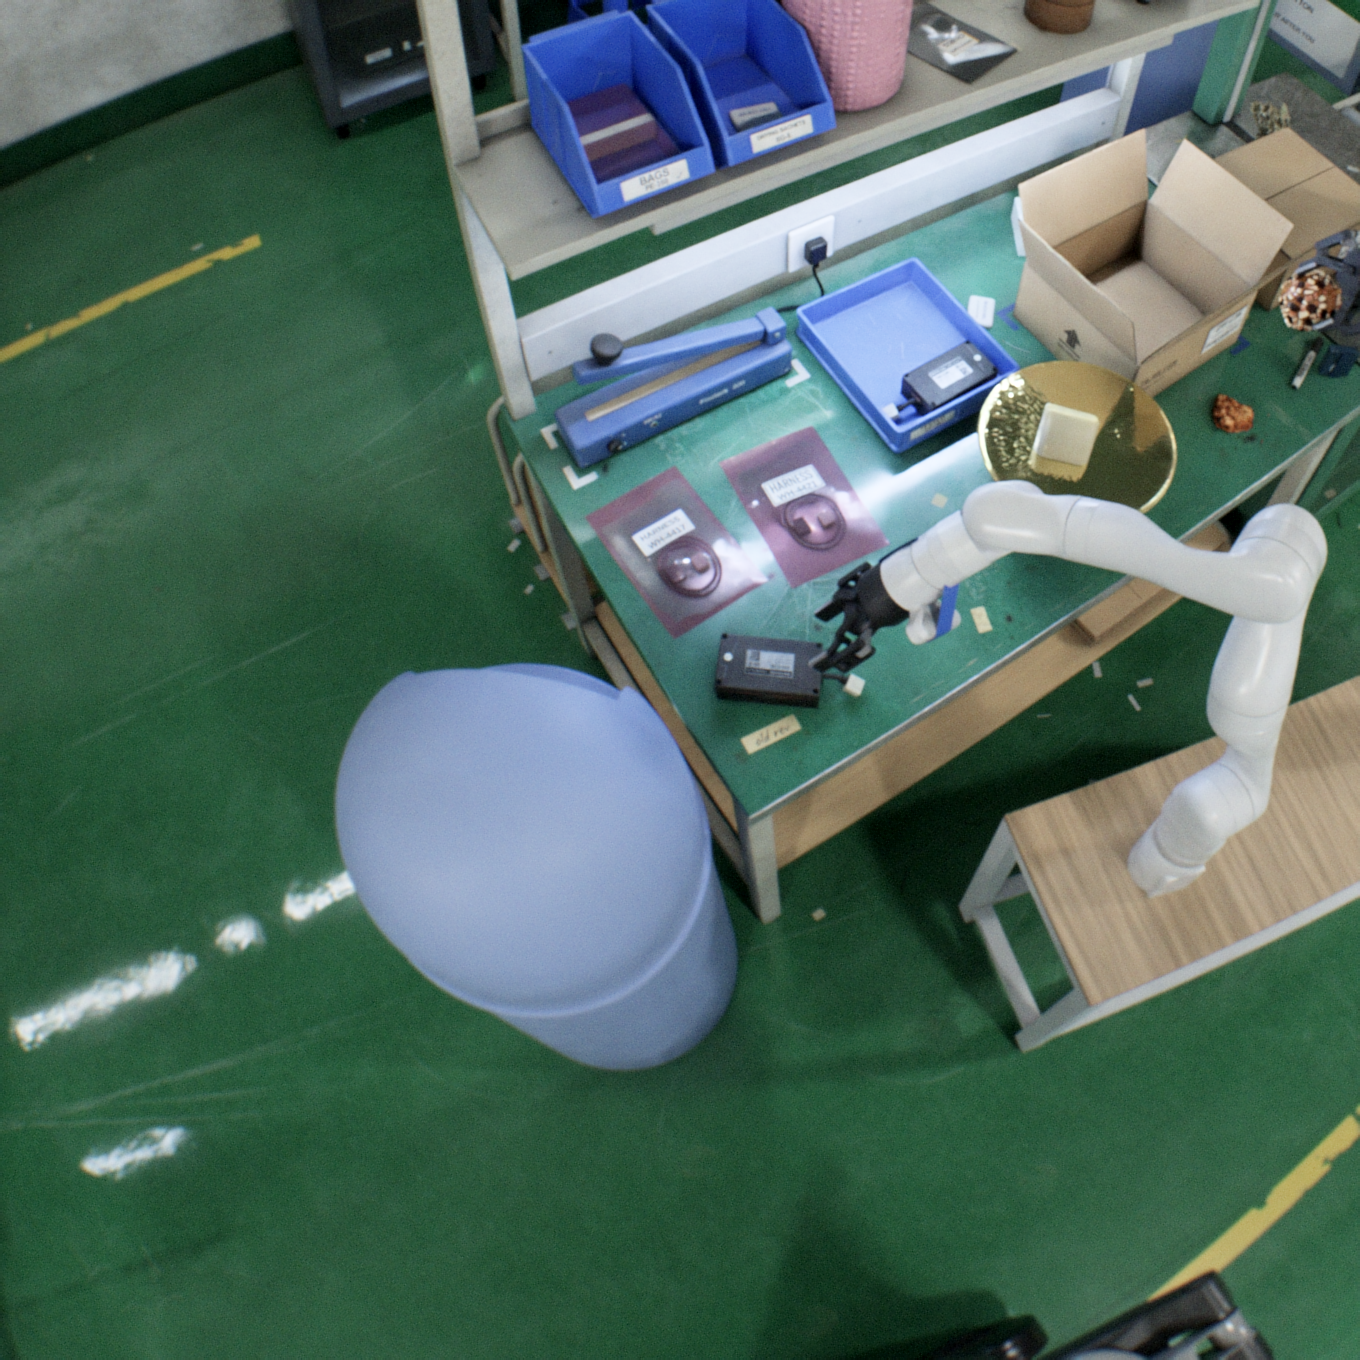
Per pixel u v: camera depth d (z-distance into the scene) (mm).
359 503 2331
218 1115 1336
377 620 2147
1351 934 2020
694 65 1310
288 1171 1311
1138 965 1411
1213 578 1089
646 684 1997
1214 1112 1735
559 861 1024
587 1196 1449
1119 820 1567
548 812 1038
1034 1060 1779
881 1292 1422
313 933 1654
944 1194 1573
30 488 2105
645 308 1685
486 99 3371
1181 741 2295
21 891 1474
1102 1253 1520
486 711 1085
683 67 1340
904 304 1942
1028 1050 1785
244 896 1658
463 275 2859
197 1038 1427
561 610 2265
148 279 2628
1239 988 1921
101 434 2267
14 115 2651
